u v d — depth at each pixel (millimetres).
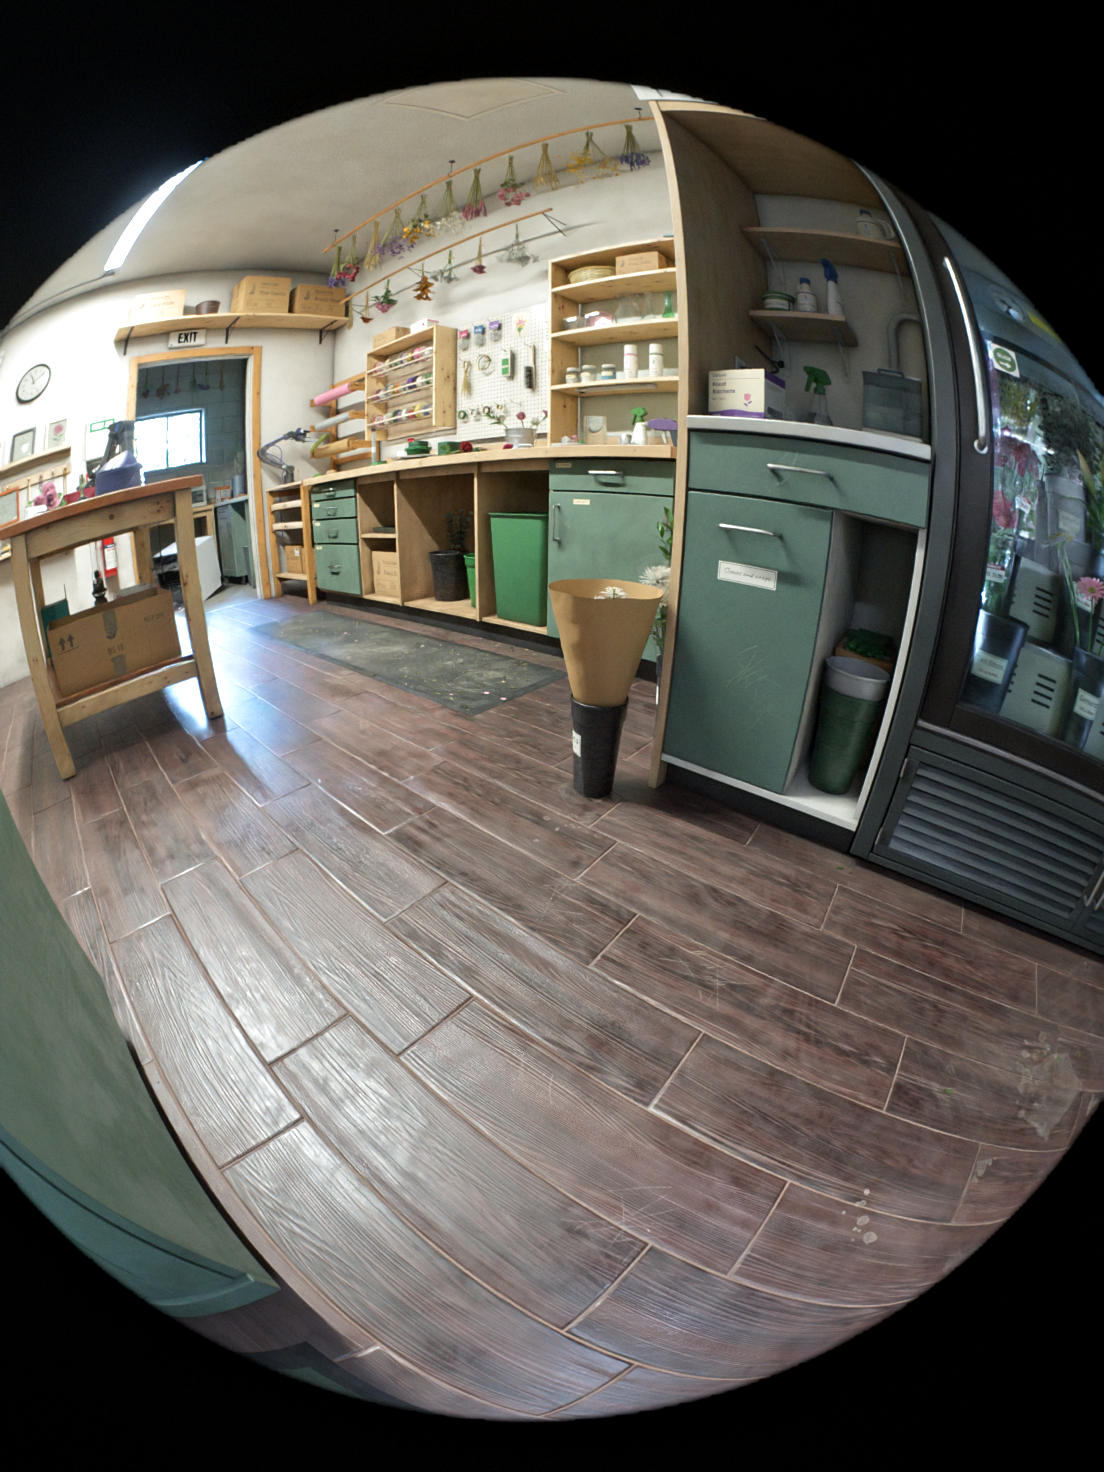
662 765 1326
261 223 1739
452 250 2322
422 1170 508
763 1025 701
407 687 1963
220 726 1669
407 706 1813
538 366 2355
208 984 738
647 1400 148
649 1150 535
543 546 2132
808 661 969
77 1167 143
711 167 667
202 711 1792
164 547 4701
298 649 2474
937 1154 409
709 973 808
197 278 2141
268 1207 417
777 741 1076
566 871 1056
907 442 654
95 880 921
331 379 3494
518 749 1529
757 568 971
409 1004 756
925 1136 448
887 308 871
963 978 697
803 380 1188
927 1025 631
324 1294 316
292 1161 490
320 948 847
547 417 2265
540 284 2134
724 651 1090
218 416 4539
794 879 1009
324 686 1998
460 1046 691
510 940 888
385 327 2942
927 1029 623
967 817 815
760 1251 370
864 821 983
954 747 801
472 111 876
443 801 1283
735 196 795
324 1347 228
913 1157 424
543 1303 341
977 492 610
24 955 299
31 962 310
